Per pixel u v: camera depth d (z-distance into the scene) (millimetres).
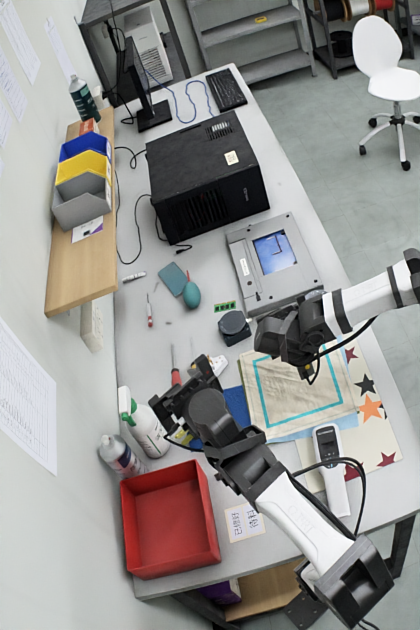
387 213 2729
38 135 1393
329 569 598
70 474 996
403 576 1588
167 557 1112
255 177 1668
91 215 1272
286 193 1794
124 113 2641
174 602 1332
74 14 2412
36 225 1213
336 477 1055
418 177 2837
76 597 825
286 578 1534
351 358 1299
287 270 1523
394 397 1193
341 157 3161
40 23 1691
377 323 2311
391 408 1178
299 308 1006
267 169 1918
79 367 1241
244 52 4077
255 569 1043
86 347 1335
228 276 1623
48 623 700
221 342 1469
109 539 1070
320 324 941
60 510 898
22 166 1211
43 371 1023
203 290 1618
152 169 1816
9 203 1078
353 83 3730
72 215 1261
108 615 916
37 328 1060
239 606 1517
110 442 1138
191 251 1751
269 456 736
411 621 1471
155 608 1177
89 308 1365
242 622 1669
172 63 3126
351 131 3314
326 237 1600
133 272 1776
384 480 1074
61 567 818
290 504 680
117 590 1006
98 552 990
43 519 823
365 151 3073
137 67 2197
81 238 1246
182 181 1706
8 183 1097
